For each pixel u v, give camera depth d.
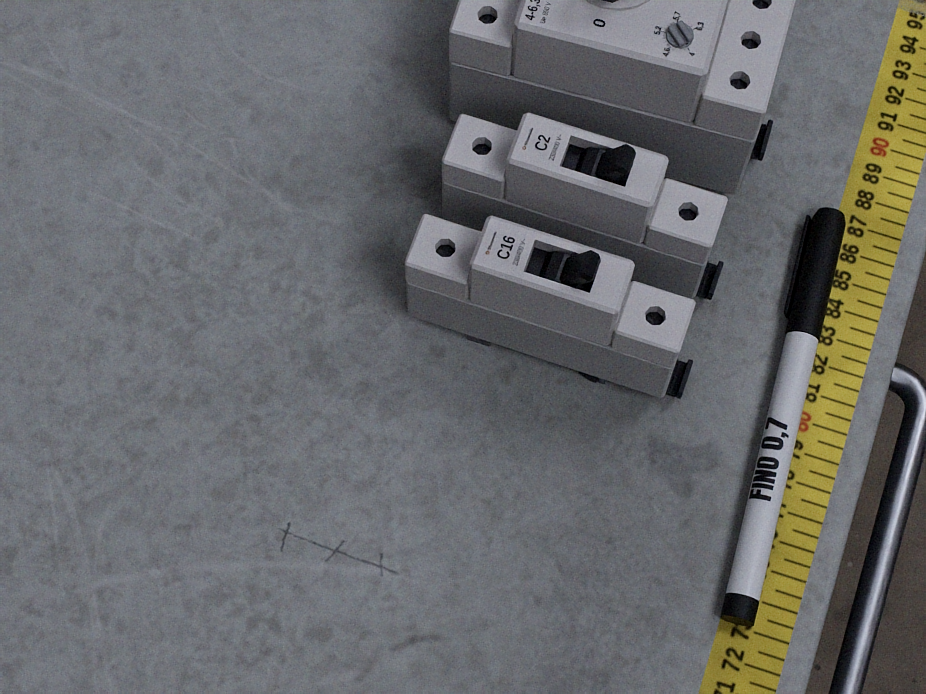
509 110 0.637
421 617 0.608
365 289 0.642
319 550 0.614
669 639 0.608
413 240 0.595
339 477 0.622
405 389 0.631
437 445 0.626
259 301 0.640
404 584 0.611
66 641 0.603
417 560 0.614
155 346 0.634
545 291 0.574
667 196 0.599
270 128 0.660
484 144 0.610
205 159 0.655
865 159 0.661
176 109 0.661
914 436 0.722
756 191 0.657
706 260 0.605
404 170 0.656
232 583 0.610
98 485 0.619
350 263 0.645
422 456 0.624
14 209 0.648
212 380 0.631
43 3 0.673
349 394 0.630
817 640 0.609
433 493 0.621
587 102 0.616
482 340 0.633
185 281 0.641
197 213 0.649
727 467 0.626
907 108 0.667
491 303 0.598
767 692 0.603
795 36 0.675
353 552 0.614
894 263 0.649
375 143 0.659
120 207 0.649
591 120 0.627
